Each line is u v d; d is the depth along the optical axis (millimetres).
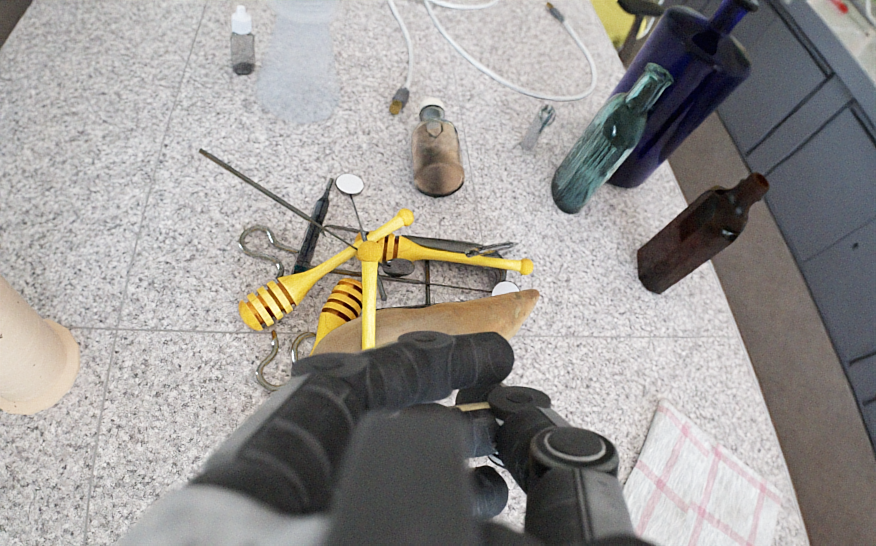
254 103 451
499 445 173
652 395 425
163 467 285
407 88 513
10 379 240
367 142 470
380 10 590
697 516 377
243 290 358
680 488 382
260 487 83
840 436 1371
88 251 334
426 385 160
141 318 324
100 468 272
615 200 542
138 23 460
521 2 713
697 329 483
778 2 1615
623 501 127
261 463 90
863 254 1336
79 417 281
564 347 421
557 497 123
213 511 66
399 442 54
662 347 456
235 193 397
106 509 262
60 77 399
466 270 430
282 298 334
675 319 480
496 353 173
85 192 355
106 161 373
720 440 424
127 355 309
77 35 429
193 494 68
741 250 1799
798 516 410
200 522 64
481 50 610
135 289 332
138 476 277
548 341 419
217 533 63
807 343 1513
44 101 382
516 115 564
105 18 450
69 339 297
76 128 379
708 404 440
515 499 343
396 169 464
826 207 1460
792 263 1583
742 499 398
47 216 335
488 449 179
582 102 622
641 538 76
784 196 1617
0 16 530
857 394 1330
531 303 383
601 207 529
